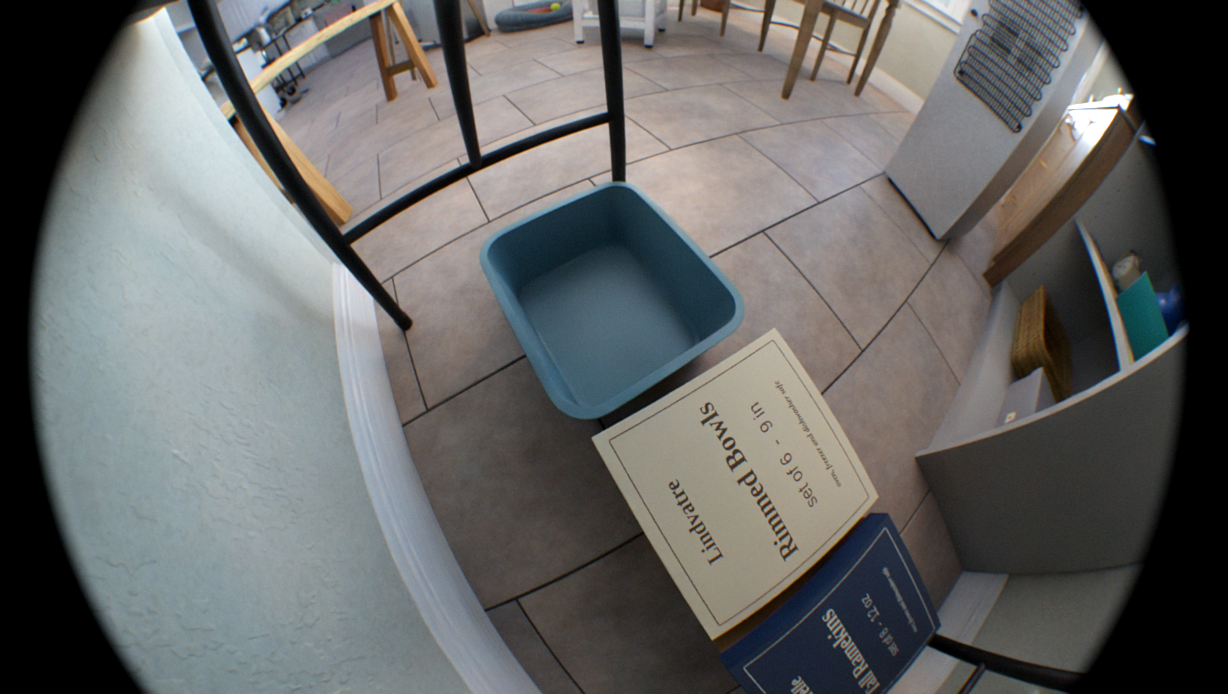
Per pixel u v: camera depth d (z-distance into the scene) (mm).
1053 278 324
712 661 329
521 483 454
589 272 597
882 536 265
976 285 606
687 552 299
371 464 354
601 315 561
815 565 310
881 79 1215
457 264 619
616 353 532
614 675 326
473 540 416
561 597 383
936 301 577
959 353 516
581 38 1165
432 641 243
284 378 257
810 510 307
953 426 380
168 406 86
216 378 151
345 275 502
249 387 194
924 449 419
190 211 128
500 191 706
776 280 592
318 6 1625
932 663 187
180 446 88
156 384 77
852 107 1020
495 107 905
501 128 836
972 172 437
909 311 564
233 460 141
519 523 429
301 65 2166
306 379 299
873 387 497
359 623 174
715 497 322
